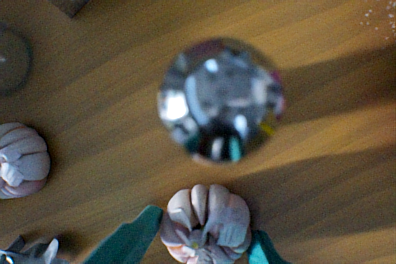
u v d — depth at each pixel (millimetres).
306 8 115
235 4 120
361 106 115
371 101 114
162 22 126
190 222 102
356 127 116
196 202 103
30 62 139
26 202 147
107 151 136
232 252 105
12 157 112
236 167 126
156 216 110
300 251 125
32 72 140
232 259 107
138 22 128
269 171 124
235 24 121
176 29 126
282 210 125
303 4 115
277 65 120
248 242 105
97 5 131
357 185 118
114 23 130
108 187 137
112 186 137
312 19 115
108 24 131
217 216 97
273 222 126
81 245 143
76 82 136
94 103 135
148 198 134
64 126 139
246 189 127
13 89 143
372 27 111
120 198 137
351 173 118
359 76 114
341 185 119
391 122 113
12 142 118
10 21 139
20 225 149
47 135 141
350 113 116
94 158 137
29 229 148
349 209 119
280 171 123
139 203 135
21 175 115
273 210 125
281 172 123
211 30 123
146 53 129
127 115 132
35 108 141
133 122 132
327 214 121
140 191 135
